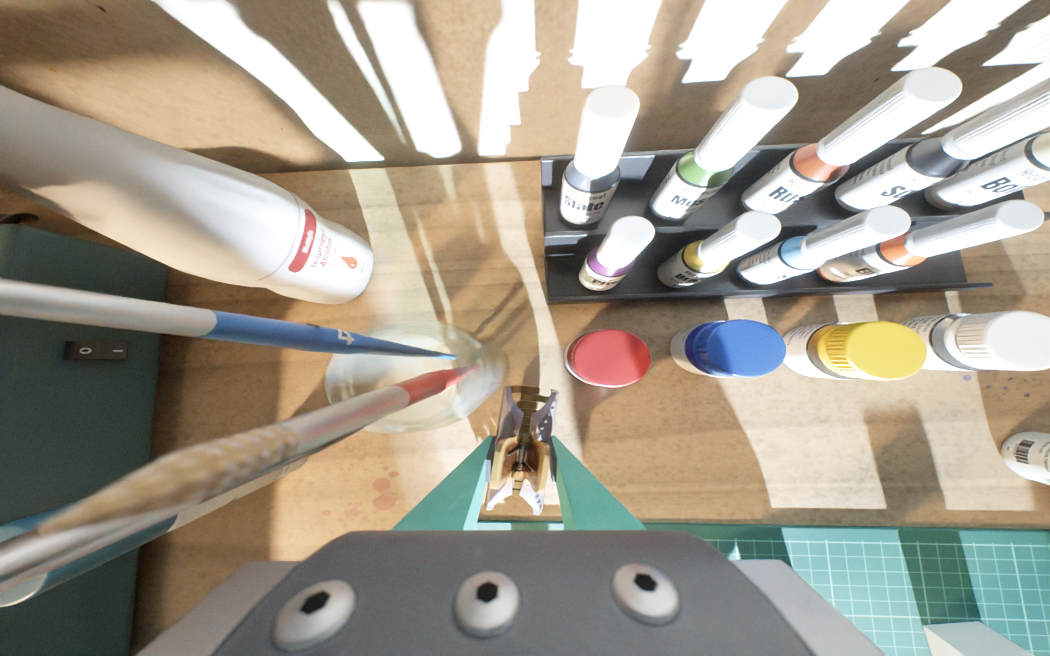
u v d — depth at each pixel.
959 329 0.163
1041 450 0.169
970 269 0.199
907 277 0.196
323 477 0.197
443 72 0.158
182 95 0.167
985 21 0.140
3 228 0.144
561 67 0.157
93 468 0.164
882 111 0.104
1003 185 0.145
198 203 0.110
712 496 0.188
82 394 0.162
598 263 0.160
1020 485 0.182
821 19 0.137
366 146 0.211
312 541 0.192
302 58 0.148
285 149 0.212
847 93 0.178
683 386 0.196
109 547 0.108
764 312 0.200
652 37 0.143
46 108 0.081
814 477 0.187
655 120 0.195
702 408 0.194
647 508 0.188
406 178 0.221
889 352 0.153
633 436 0.194
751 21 0.137
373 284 0.212
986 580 0.174
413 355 0.138
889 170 0.143
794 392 0.194
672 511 0.187
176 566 0.193
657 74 0.162
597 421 0.195
